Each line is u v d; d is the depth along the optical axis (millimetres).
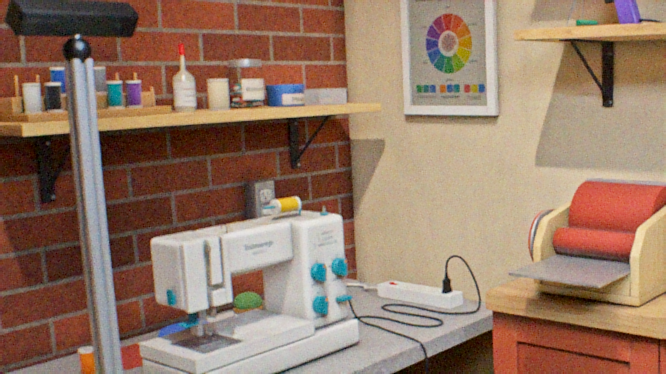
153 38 1807
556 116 1982
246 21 2019
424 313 1992
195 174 1928
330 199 2305
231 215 2025
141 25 1779
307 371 1596
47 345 1645
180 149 1889
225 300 1491
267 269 1692
